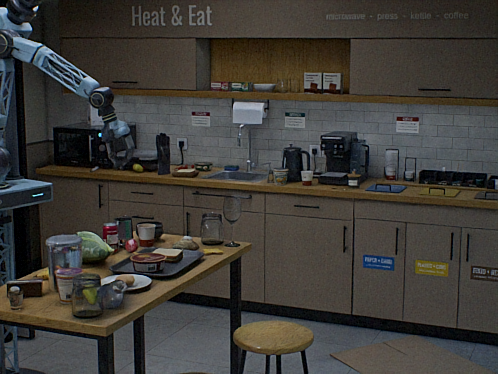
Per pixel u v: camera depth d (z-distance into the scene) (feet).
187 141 20.672
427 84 17.395
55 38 21.744
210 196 18.570
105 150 20.041
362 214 17.264
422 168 18.505
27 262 16.833
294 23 18.304
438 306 16.949
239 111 19.442
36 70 21.711
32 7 11.691
